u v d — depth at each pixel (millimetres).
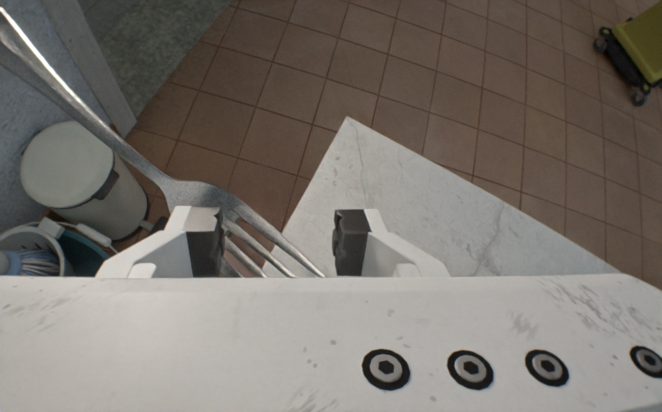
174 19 1304
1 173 764
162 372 59
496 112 1420
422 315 74
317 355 64
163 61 1251
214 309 71
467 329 71
